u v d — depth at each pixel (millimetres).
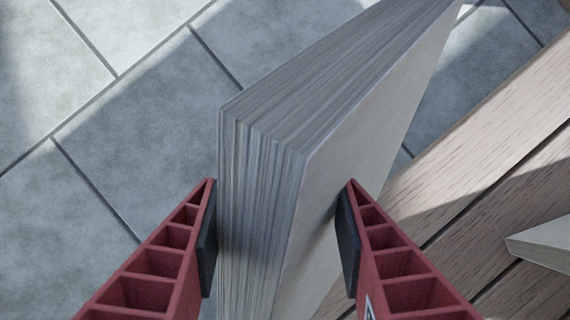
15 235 1079
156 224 1087
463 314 82
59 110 1091
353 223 108
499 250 365
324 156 87
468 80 1116
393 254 97
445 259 364
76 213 1083
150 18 1104
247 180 94
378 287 86
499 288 364
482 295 365
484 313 363
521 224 366
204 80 1101
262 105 88
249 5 1110
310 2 1114
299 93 92
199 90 1100
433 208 364
